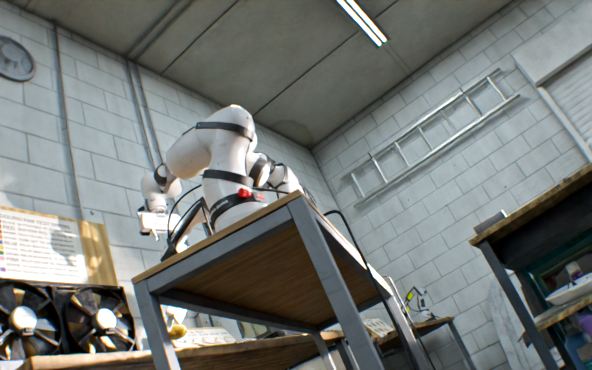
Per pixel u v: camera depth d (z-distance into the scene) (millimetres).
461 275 4473
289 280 1252
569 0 4337
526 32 4542
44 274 1741
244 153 1154
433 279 4617
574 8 4296
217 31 3616
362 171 5289
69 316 1661
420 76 5121
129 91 3252
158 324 845
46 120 2408
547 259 2094
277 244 996
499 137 4522
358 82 4940
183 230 1552
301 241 1036
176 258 877
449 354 4375
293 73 4416
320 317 1851
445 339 4428
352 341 727
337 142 5539
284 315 1580
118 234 2403
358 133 5409
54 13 2867
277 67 4258
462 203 4607
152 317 850
